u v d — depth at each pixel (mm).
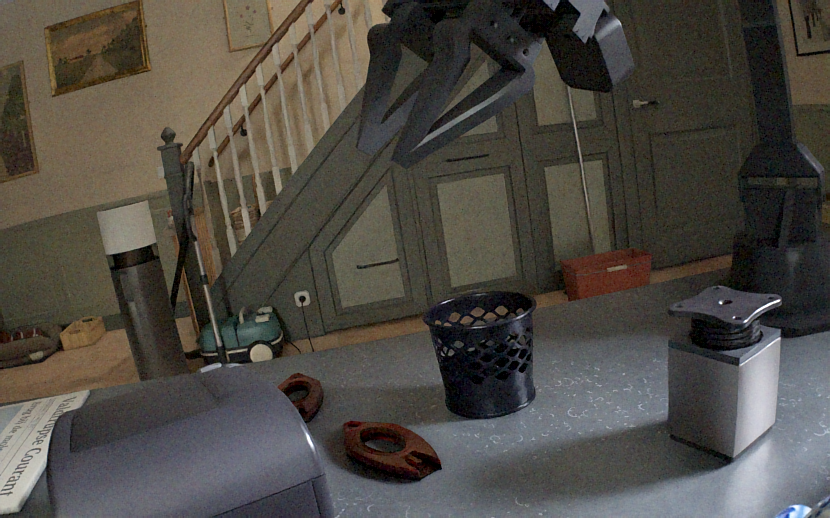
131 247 2359
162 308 2479
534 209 3400
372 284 3357
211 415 246
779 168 575
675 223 3561
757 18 534
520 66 279
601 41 328
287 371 684
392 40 315
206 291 2850
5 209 3919
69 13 3696
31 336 3989
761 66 552
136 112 3950
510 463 426
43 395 2972
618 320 677
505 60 280
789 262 558
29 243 4007
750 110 3478
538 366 591
